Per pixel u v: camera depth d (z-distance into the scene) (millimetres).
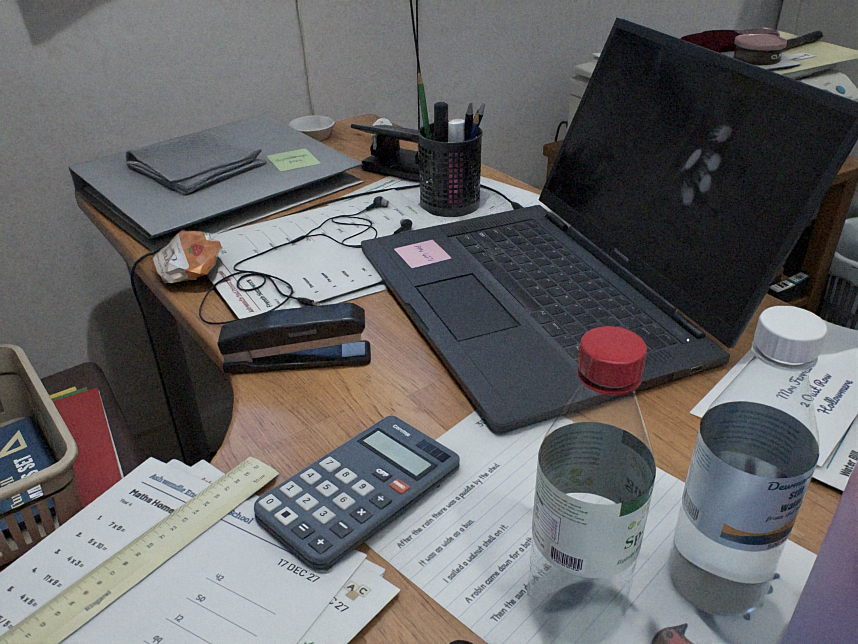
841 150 621
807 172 646
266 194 978
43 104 1094
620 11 1570
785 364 392
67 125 1124
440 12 1356
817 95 644
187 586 503
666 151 786
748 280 686
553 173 944
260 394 685
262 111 1271
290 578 509
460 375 678
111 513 559
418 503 573
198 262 824
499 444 625
